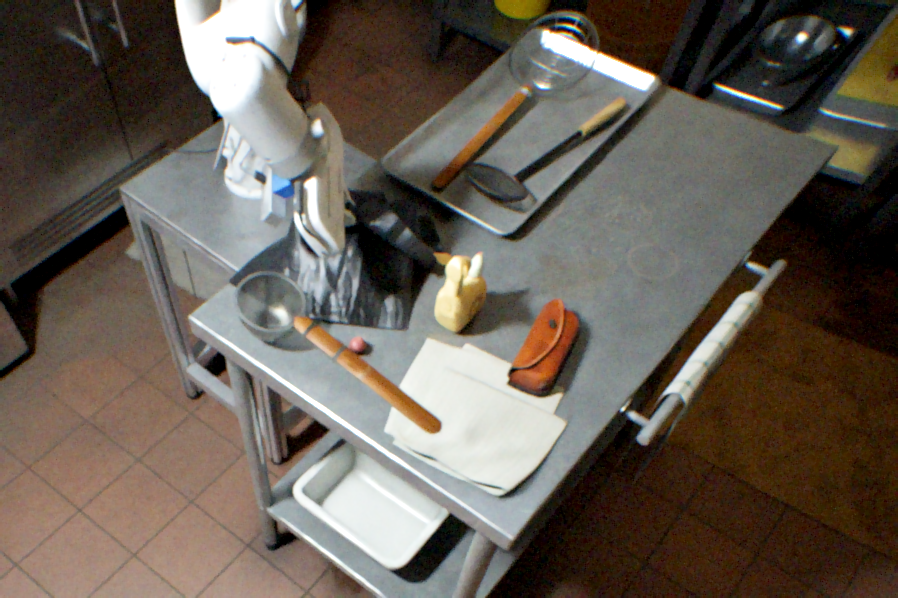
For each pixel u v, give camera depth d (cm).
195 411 199.4
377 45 277.9
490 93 134.9
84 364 206.3
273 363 105.5
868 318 216.9
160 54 194.8
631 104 133.4
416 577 153.2
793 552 181.7
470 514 95.1
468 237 117.9
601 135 129.7
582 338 108.3
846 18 243.3
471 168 125.5
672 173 125.2
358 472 164.6
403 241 105.2
